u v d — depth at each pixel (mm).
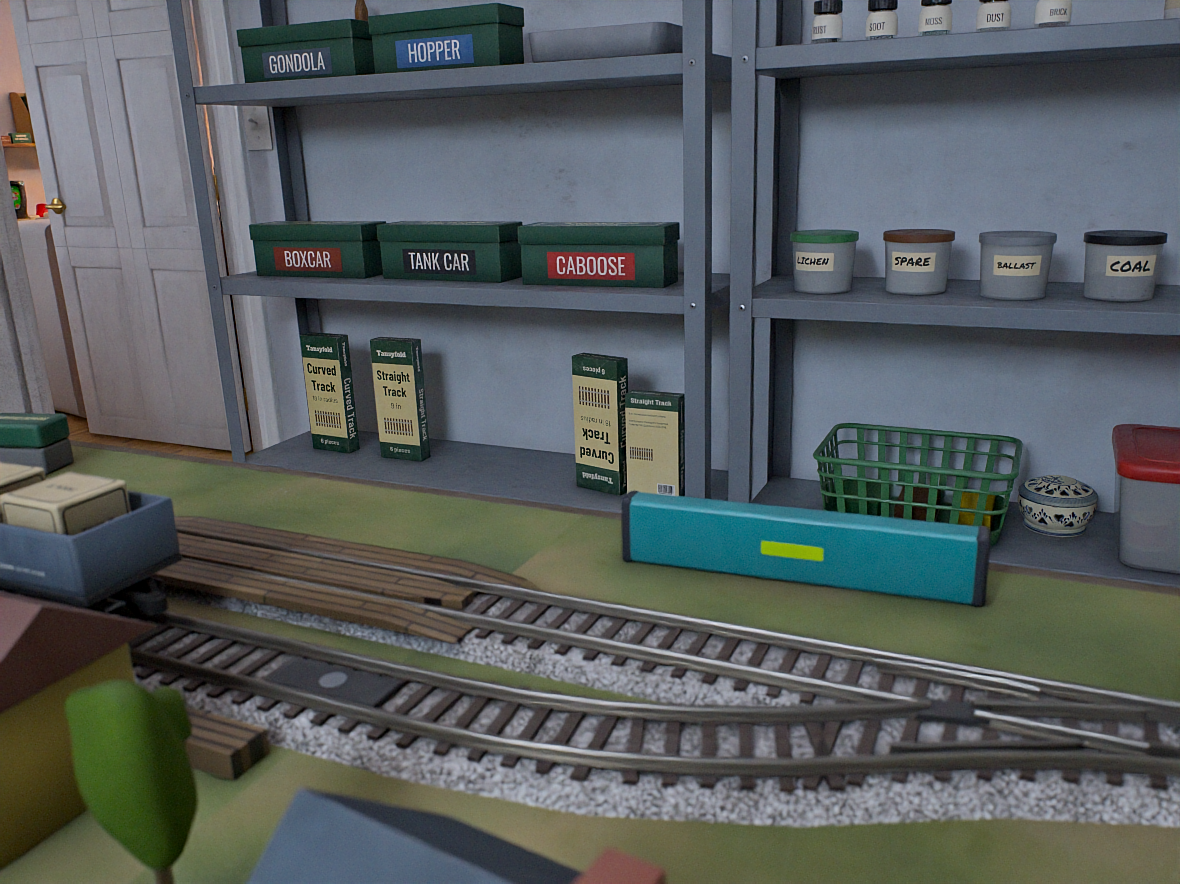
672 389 1930
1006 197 1592
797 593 533
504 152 1939
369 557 563
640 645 454
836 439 1717
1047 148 1549
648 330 1917
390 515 666
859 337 1752
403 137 2024
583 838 351
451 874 194
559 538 618
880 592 527
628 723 407
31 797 352
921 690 420
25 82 3809
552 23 1826
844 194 1695
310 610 508
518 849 247
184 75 1843
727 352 1862
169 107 3550
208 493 721
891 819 355
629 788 367
